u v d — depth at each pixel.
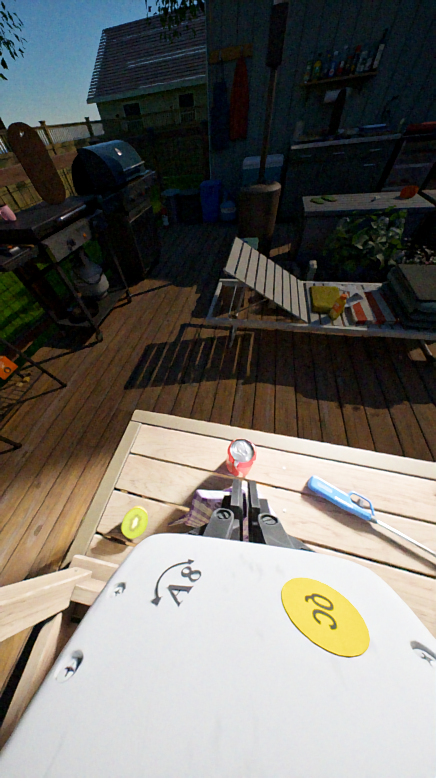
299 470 0.486
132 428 0.591
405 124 2.773
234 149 3.304
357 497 0.444
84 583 0.357
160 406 1.492
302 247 2.316
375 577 0.068
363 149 2.655
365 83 2.597
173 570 0.069
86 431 1.421
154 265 2.945
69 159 2.063
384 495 0.442
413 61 2.417
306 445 0.519
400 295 1.321
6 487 1.240
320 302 1.479
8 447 1.401
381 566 0.377
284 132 3.053
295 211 3.299
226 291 2.043
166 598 0.059
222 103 2.936
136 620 0.054
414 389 1.393
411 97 2.602
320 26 2.383
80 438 1.398
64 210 1.426
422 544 0.390
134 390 1.602
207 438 0.554
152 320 2.141
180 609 0.055
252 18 2.429
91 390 1.641
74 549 0.432
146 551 0.079
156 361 1.772
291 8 2.333
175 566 0.071
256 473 0.491
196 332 1.959
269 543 0.092
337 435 1.252
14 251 1.207
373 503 0.435
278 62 1.585
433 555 0.370
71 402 1.586
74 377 1.744
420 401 1.338
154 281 2.652
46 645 0.309
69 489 1.200
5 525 1.117
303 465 0.492
